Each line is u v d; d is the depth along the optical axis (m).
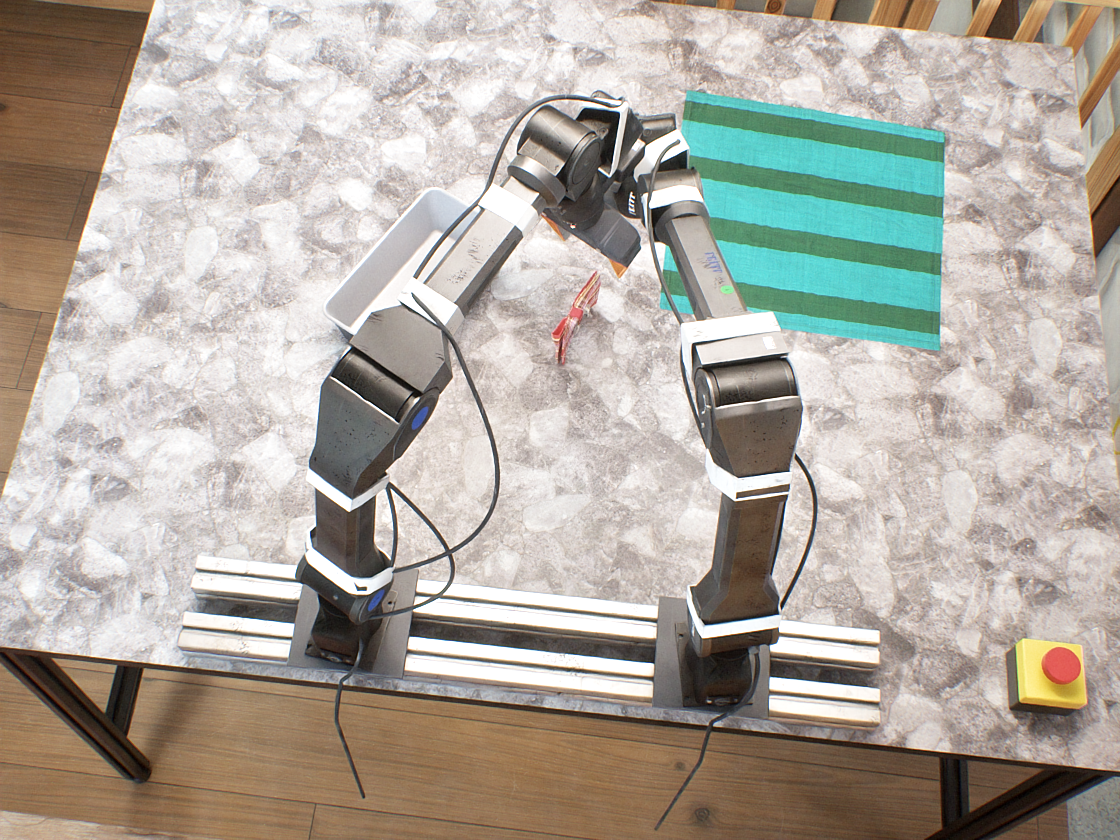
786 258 1.779
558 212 1.283
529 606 1.509
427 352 1.135
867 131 1.881
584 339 1.710
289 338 1.691
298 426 1.636
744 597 1.307
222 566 1.508
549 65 1.911
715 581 1.312
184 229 1.758
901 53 1.951
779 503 1.208
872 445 1.660
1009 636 1.556
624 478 1.624
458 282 1.151
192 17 1.921
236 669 1.497
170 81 1.867
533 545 1.580
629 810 2.215
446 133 1.848
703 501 1.615
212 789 2.200
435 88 1.883
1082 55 2.764
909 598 1.571
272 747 2.235
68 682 1.754
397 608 1.489
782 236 1.794
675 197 1.324
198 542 1.563
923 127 1.890
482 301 1.728
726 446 1.171
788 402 1.171
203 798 2.193
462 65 1.904
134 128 1.828
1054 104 1.920
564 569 1.568
